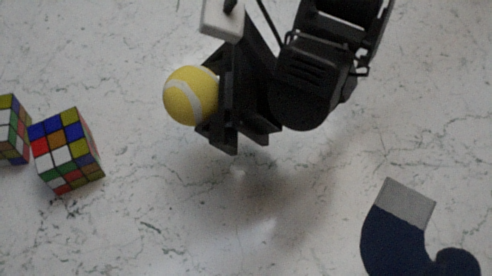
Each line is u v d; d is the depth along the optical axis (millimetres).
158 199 668
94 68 763
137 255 635
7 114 648
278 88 466
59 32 797
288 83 452
